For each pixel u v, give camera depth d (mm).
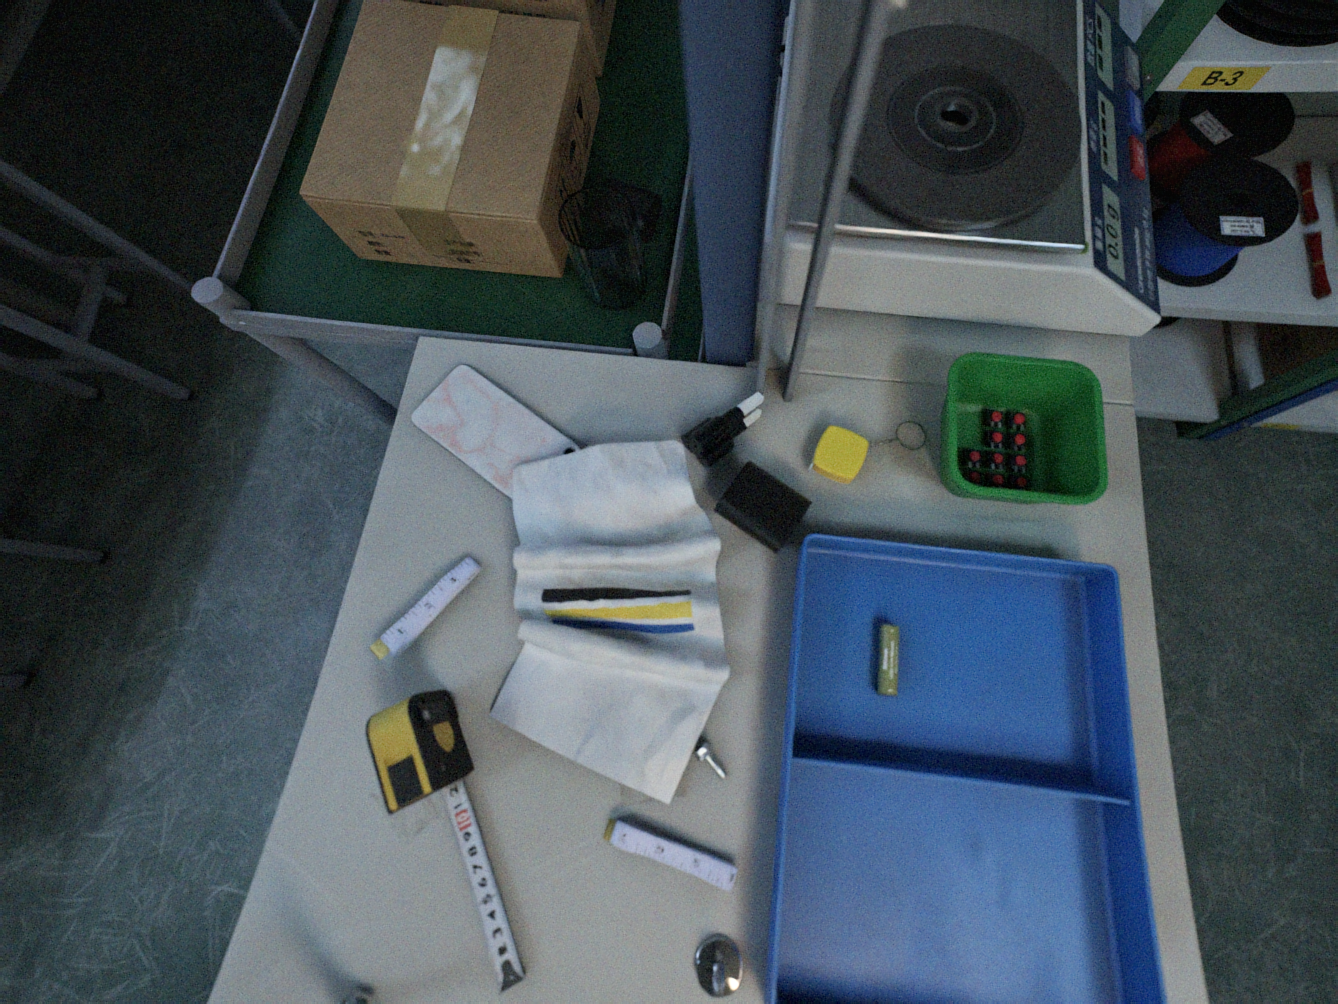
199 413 1453
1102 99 477
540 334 571
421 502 462
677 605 409
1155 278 473
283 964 379
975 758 407
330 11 680
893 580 441
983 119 419
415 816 400
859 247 424
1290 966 1146
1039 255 421
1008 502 455
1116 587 404
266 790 1221
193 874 1183
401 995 374
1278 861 1191
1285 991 1136
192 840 1198
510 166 522
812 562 445
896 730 412
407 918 384
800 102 224
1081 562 409
